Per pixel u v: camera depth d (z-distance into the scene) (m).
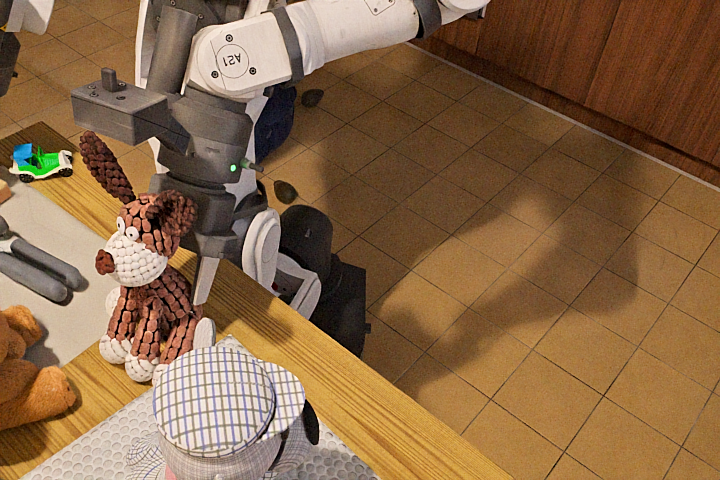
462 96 2.498
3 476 0.647
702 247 2.006
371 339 1.701
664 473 1.496
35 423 0.687
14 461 0.658
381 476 0.669
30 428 0.683
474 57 2.551
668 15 1.937
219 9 0.812
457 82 2.563
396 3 0.680
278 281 1.423
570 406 1.601
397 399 0.731
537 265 1.916
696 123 2.055
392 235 1.967
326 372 0.750
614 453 1.523
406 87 2.520
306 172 2.145
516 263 1.916
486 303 1.806
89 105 0.550
